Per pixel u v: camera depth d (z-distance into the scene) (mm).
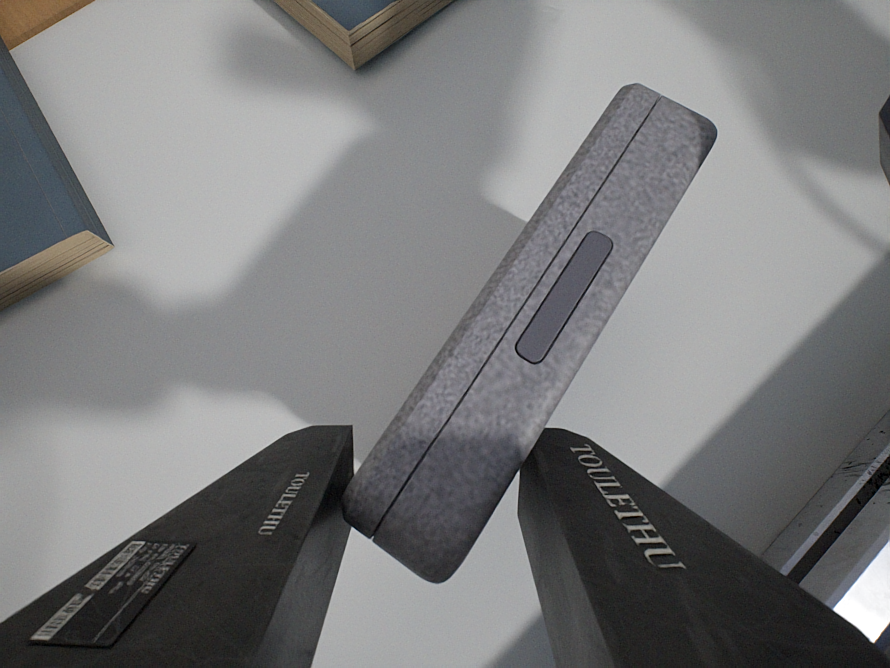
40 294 206
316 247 212
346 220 215
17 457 188
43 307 205
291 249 212
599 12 247
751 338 200
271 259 210
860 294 205
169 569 67
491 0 250
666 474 185
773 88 234
